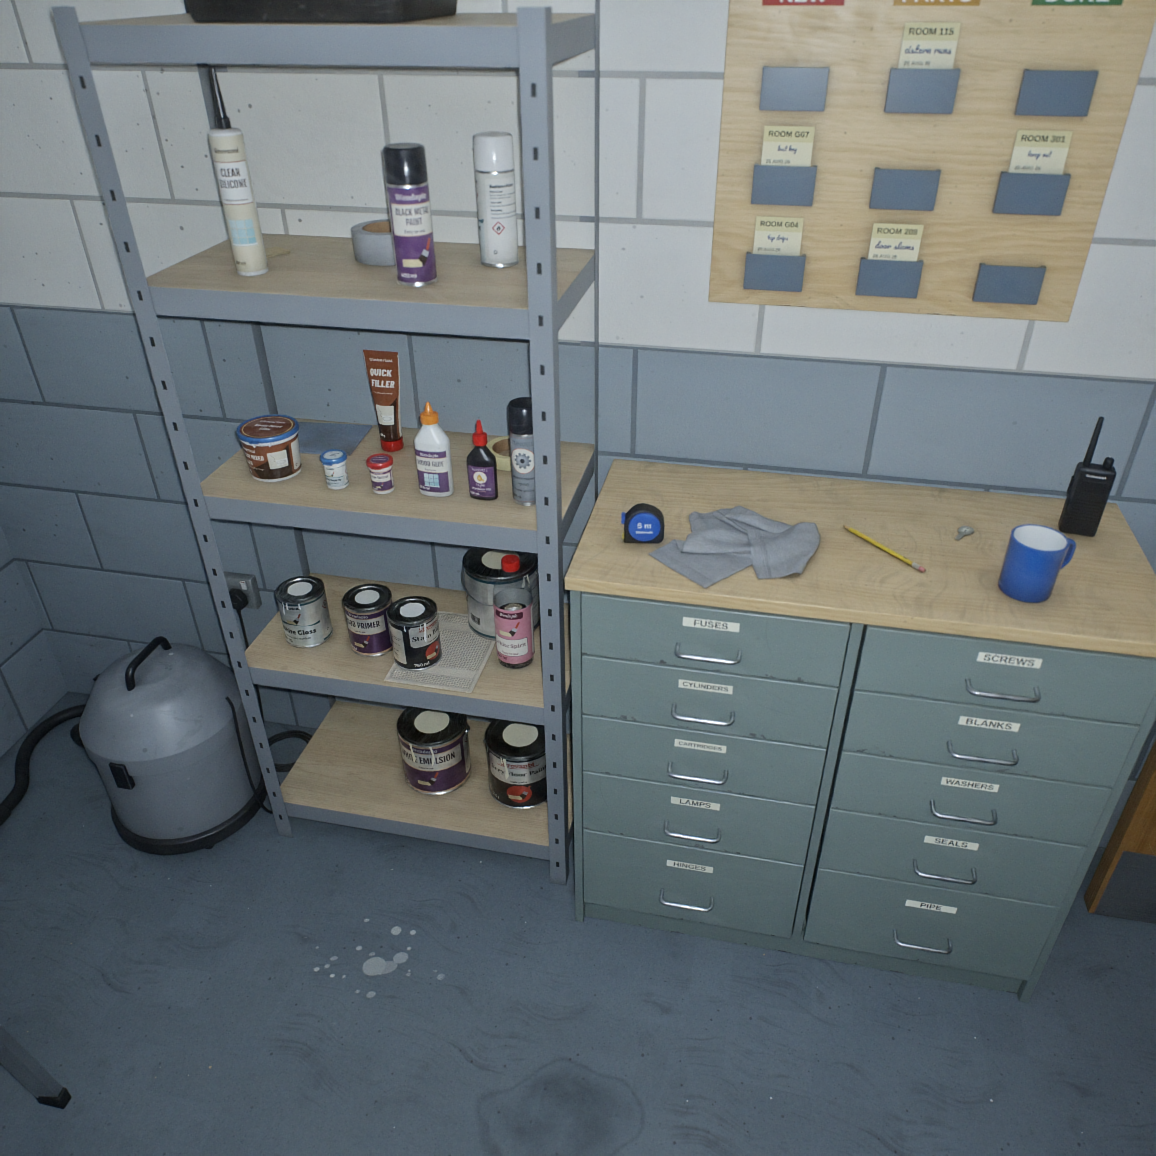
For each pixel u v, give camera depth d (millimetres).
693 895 1854
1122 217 1452
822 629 1446
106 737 1945
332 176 1679
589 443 1862
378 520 1637
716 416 1774
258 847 2175
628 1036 1786
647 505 1556
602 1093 1696
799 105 1442
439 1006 1840
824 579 1483
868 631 1430
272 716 2514
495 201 1497
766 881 1787
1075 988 1862
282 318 1461
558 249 1651
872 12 1370
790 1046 1767
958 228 1502
